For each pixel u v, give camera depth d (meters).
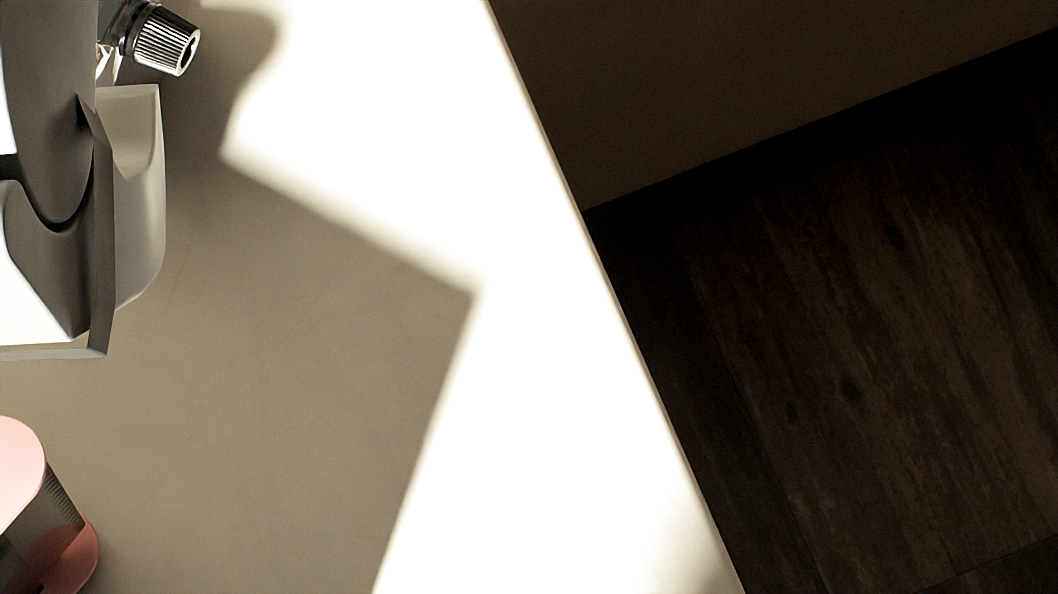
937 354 1.490
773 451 1.474
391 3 0.558
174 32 0.509
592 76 1.185
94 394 0.536
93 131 0.360
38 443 0.471
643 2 1.115
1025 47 1.436
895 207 1.510
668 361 1.485
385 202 0.548
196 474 0.533
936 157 1.518
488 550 0.530
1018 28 1.404
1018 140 1.522
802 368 1.486
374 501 0.532
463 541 0.531
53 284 0.343
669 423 0.539
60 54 0.353
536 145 0.551
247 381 0.538
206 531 0.530
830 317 1.493
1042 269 1.503
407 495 0.533
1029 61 1.469
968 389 1.485
